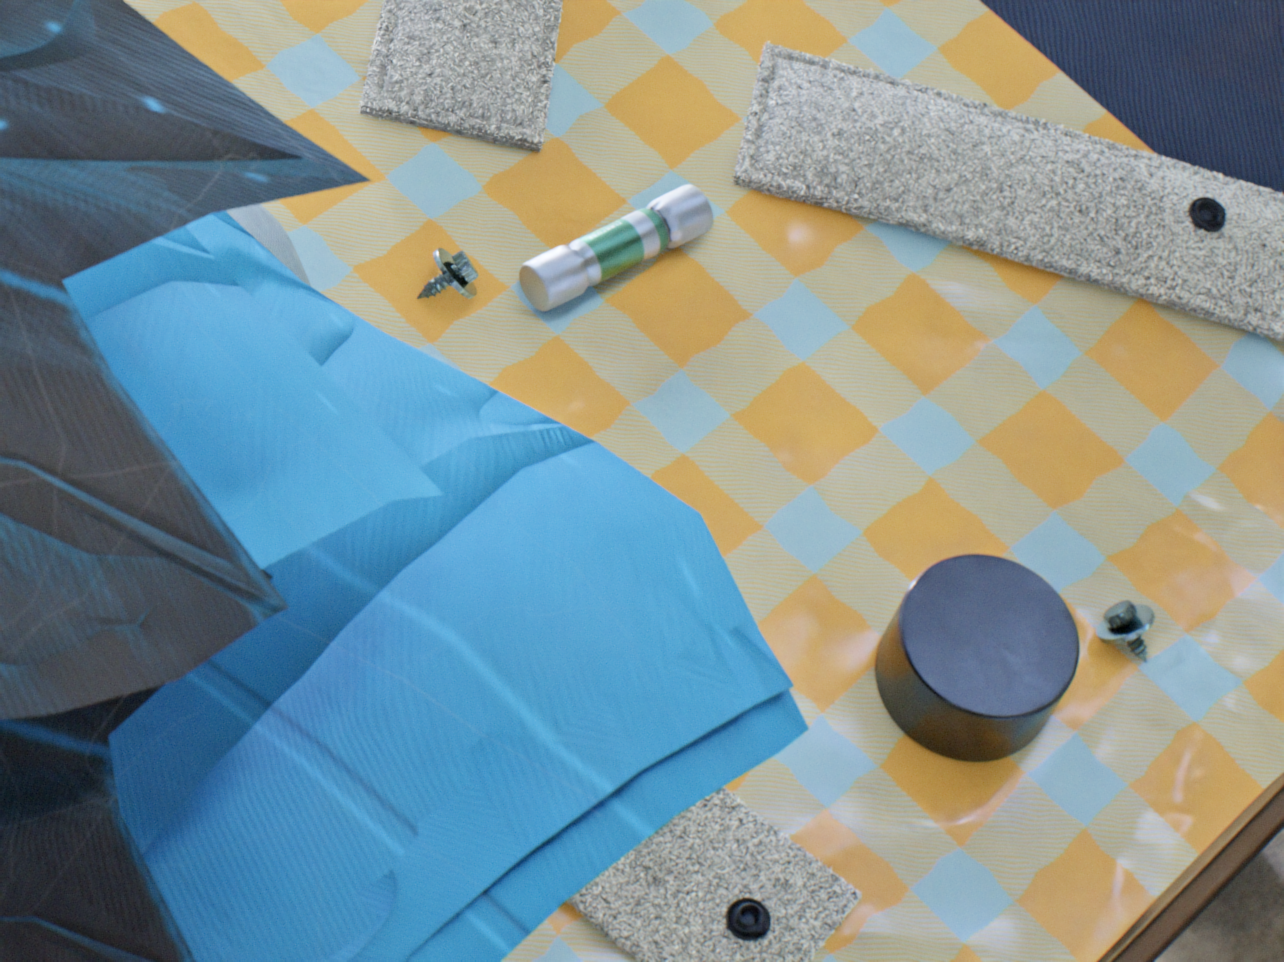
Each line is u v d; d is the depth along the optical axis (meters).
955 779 0.770
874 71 0.901
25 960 0.424
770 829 0.754
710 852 0.749
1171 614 0.803
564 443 0.536
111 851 0.439
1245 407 0.844
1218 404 0.844
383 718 0.483
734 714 0.486
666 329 0.842
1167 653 0.796
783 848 0.752
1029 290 0.861
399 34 0.882
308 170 0.421
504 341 0.835
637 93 0.888
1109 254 0.858
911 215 0.862
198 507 0.379
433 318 0.838
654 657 0.490
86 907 0.430
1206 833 0.766
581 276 0.835
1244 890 1.597
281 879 0.468
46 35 0.414
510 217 0.859
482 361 0.831
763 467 0.820
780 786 0.765
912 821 0.763
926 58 0.906
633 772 0.471
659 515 0.516
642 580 0.496
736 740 0.486
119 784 0.478
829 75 0.886
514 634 0.485
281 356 0.481
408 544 0.504
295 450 0.460
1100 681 0.790
